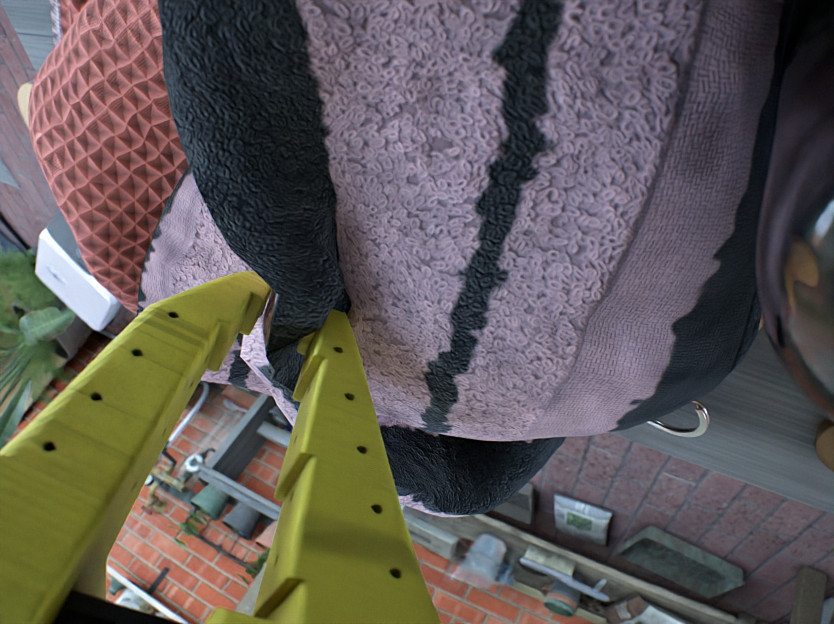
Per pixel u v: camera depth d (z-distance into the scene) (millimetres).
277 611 76
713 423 164
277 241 92
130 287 163
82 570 56
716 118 68
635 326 89
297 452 87
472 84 71
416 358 109
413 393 117
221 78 75
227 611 55
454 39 67
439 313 98
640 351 93
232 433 2379
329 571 72
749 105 69
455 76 71
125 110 125
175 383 83
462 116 74
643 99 66
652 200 74
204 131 81
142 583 2223
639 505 1770
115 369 80
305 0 67
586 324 90
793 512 1435
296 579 69
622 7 60
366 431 92
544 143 73
